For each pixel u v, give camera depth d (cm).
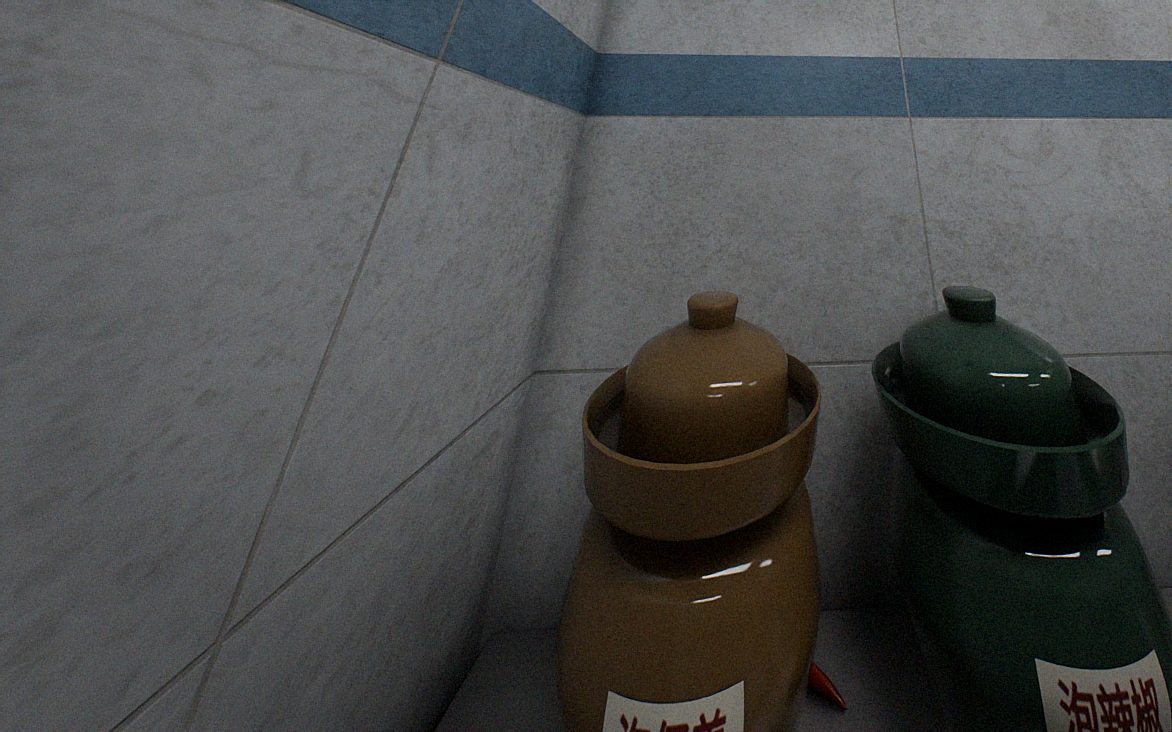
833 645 34.9
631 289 47.7
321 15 22.1
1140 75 63.5
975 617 24.8
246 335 19.1
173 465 16.8
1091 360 47.4
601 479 25.8
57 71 13.8
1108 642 23.1
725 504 24.4
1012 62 63.2
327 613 23.0
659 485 24.3
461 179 32.7
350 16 23.7
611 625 23.1
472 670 33.3
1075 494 25.3
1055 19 67.0
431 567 30.4
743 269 49.2
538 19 43.6
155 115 16.1
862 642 35.2
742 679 22.1
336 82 22.9
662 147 54.7
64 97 14.0
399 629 27.7
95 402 14.8
